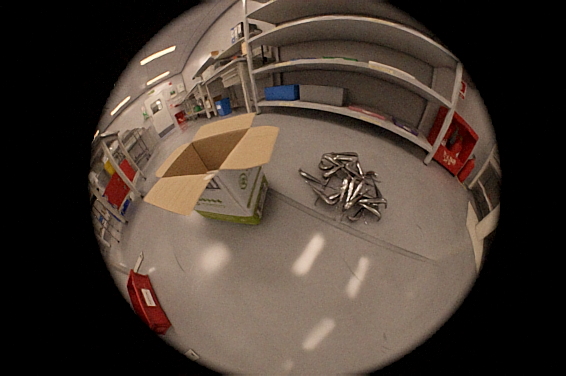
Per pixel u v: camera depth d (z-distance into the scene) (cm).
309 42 59.6
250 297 20.1
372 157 56.1
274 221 36.2
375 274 21.8
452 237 16.3
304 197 41.7
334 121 91.4
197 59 107.4
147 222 30.3
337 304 18.1
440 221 25.0
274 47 75.6
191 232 31.9
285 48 74.0
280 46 72.8
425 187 39.5
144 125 144.3
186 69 143.9
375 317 11.7
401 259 22.3
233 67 72.8
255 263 27.2
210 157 35.3
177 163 24.4
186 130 151.9
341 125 85.3
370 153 58.6
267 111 124.5
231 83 91.3
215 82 127.2
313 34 42.2
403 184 42.4
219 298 18.0
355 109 71.4
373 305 15.1
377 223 32.6
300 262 27.5
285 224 35.4
